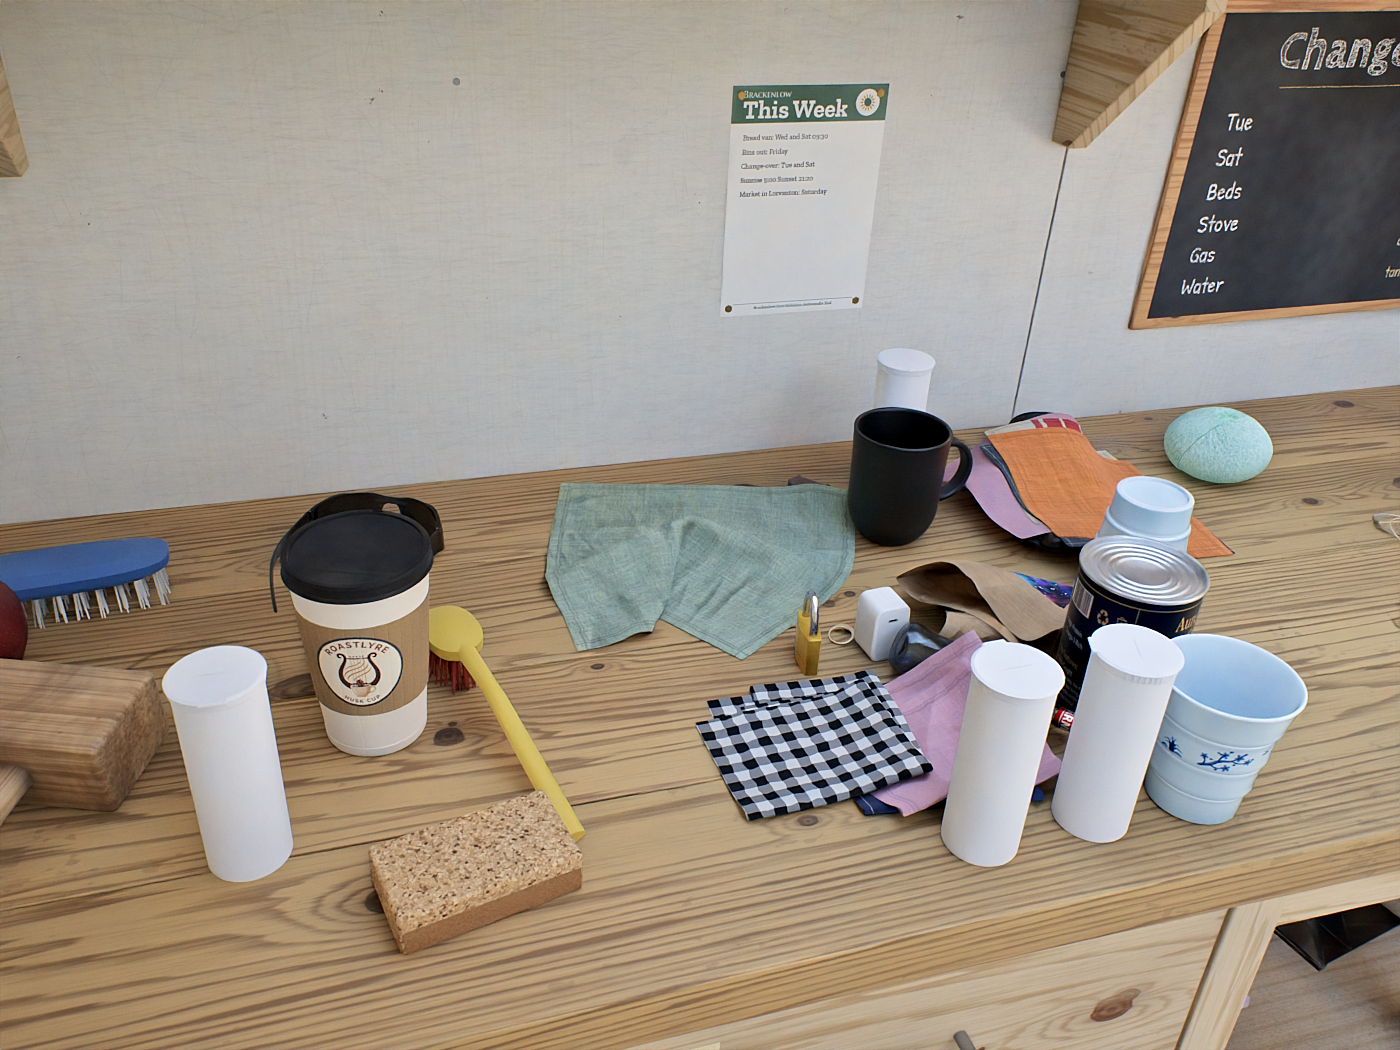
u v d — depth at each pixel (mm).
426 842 689
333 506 1027
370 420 1077
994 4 1050
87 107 890
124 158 913
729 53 1004
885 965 689
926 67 1061
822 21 1014
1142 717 700
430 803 757
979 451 1168
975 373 1246
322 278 1001
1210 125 1166
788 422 1209
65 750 709
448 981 643
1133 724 702
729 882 710
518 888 674
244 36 895
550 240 1041
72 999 625
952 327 1208
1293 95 1176
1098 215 1191
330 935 666
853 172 1091
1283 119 1187
